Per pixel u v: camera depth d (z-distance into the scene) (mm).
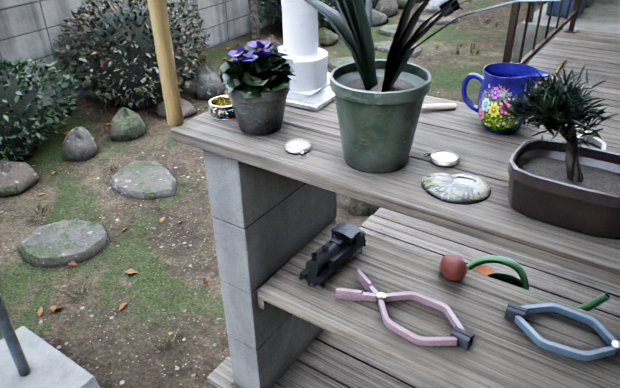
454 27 5937
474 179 914
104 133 3895
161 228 2845
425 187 905
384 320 1191
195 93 4510
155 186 3150
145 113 4166
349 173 966
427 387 1512
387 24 6147
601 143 1004
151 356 2103
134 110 4243
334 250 1327
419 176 948
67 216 2977
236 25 5855
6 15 3875
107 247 2719
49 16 4135
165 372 2034
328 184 961
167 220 2907
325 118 1175
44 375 1919
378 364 1587
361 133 918
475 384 1058
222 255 1300
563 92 740
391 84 923
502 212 844
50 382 1892
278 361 1520
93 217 2959
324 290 1305
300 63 1233
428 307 1243
